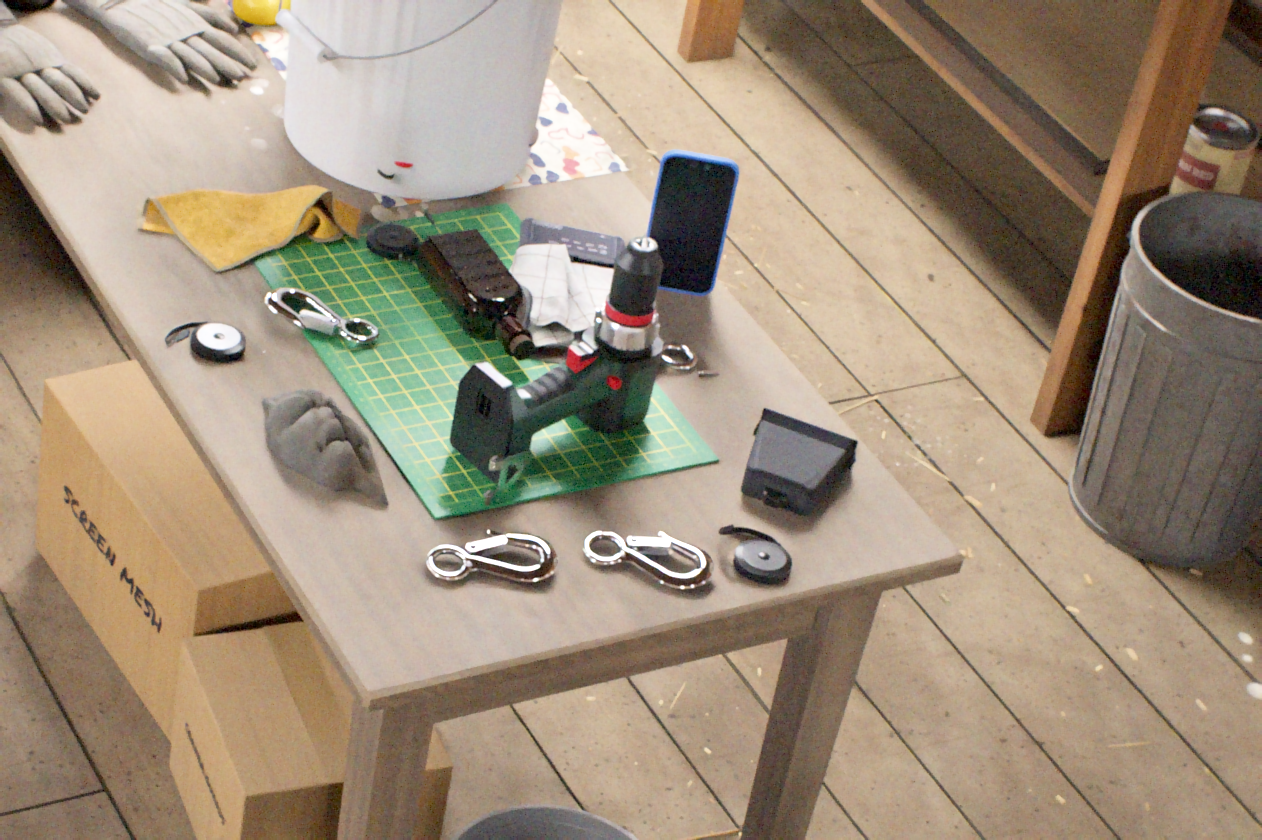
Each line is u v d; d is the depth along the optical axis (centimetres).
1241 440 394.6
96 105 318.3
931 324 446.9
